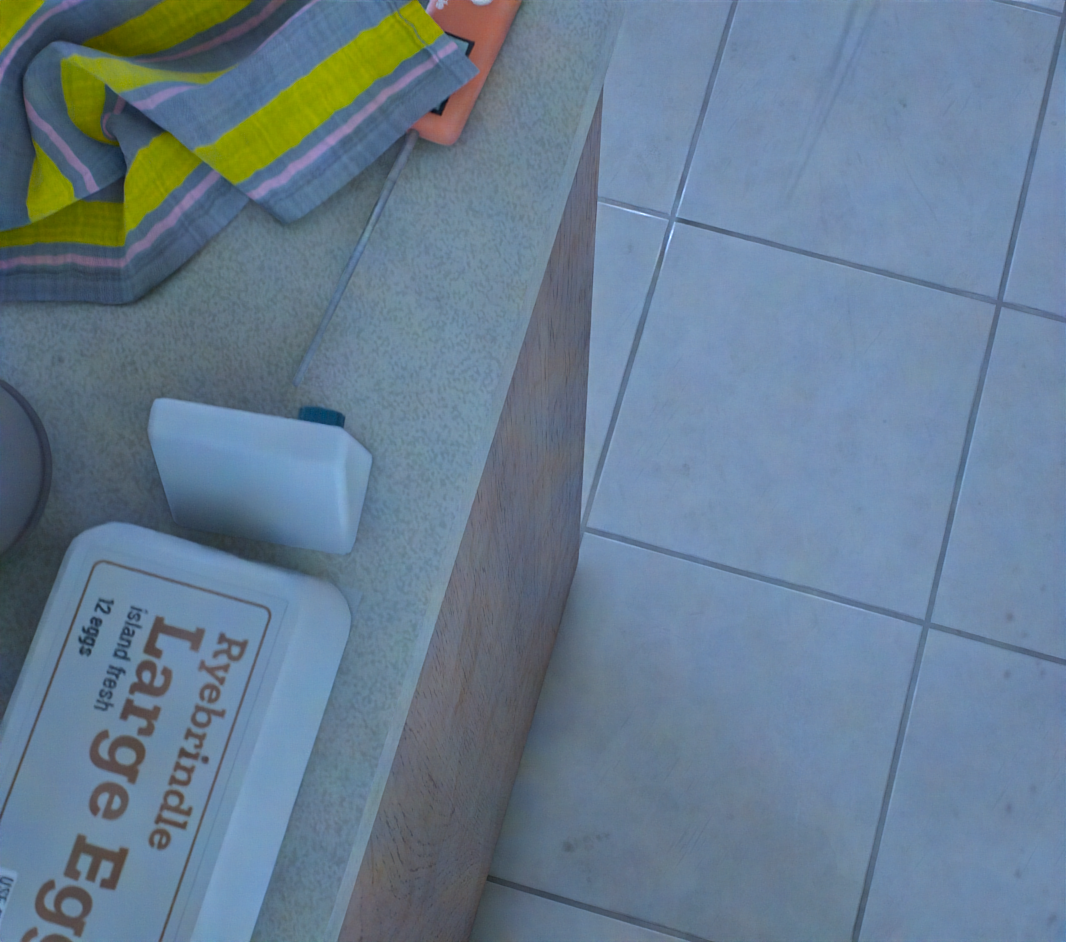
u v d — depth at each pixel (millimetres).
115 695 565
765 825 1519
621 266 1676
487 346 675
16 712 564
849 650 1564
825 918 1496
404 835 775
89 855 550
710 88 1732
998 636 1567
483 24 697
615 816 1523
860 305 1662
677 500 1607
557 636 1570
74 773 558
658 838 1517
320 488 610
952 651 1563
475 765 1059
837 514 1602
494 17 699
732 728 1545
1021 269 1672
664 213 1692
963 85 1730
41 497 633
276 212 683
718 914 1498
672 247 1681
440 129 686
